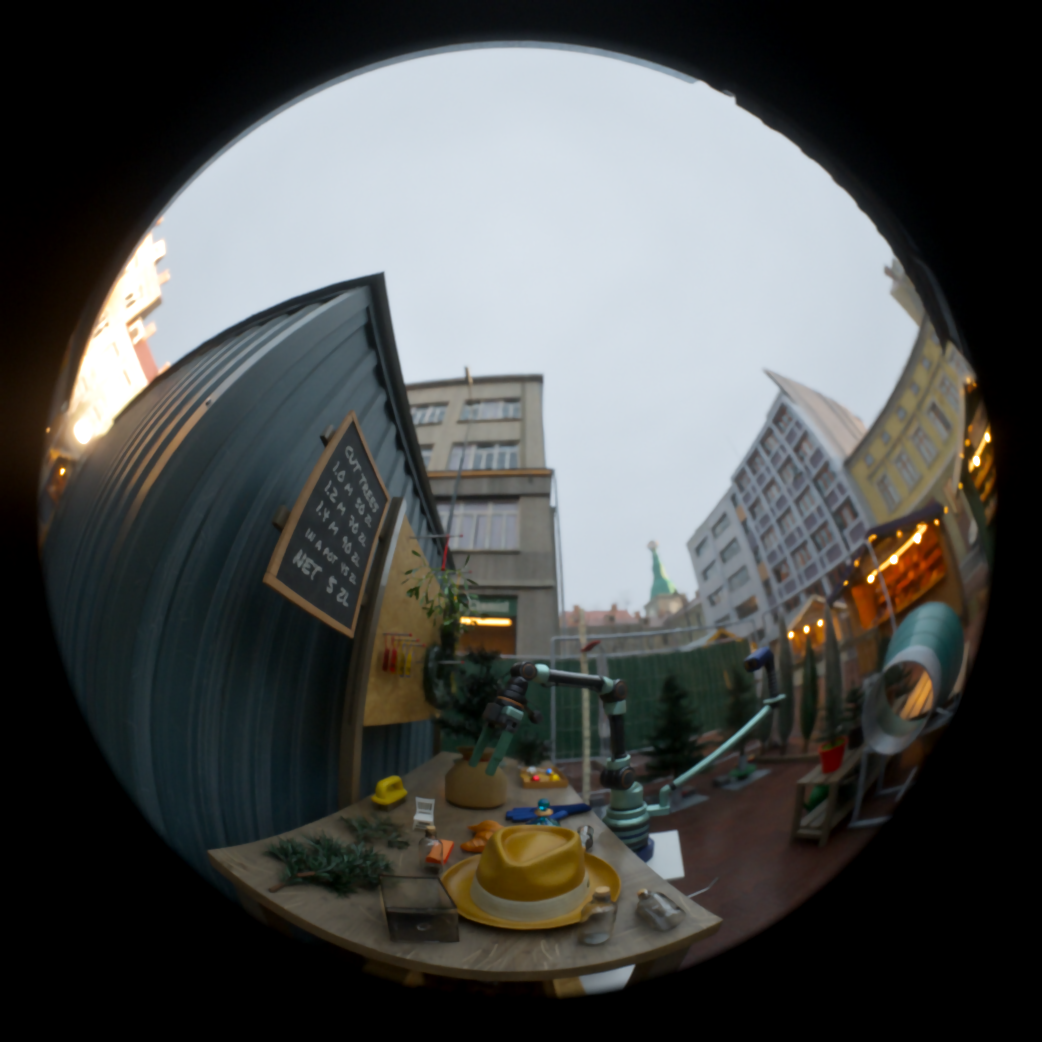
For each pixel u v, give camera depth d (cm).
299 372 58.3
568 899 13.8
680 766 171.7
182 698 20.5
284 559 40.0
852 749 42.4
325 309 60.6
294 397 60.2
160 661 18.3
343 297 68.9
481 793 56.5
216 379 43.0
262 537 51.6
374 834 29.3
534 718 55.1
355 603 65.4
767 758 161.5
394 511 92.5
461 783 58.2
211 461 34.8
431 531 207.5
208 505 34.9
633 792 50.3
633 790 50.9
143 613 16.7
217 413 33.7
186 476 28.1
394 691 83.8
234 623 39.8
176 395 45.6
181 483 27.0
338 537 58.5
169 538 24.9
